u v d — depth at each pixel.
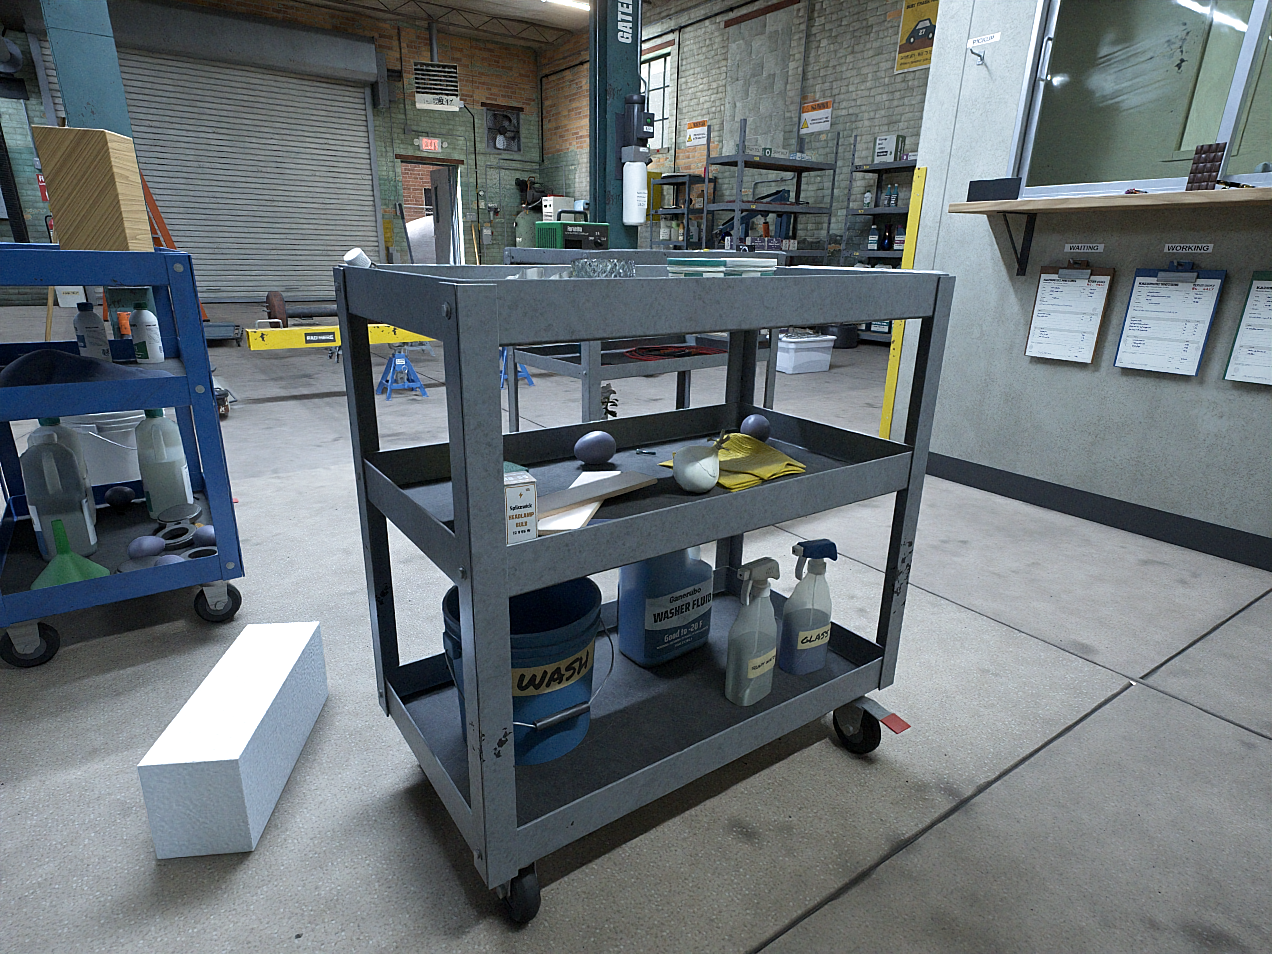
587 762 1.112
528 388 4.705
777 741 1.378
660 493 1.141
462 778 1.075
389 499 1.005
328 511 2.504
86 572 1.625
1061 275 2.469
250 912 1.017
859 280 0.998
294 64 9.710
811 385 4.982
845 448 1.332
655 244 9.470
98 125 3.675
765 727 1.155
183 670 1.575
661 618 1.334
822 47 7.442
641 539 0.897
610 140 5.283
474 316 0.692
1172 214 2.221
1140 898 1.068
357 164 10.782
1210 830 1.196
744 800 1.231
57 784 1.249
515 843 0.906
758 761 1.324
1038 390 2.620
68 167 1.579
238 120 9.832
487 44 11.439
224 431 3.513
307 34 9.683
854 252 6.976
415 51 10.885
